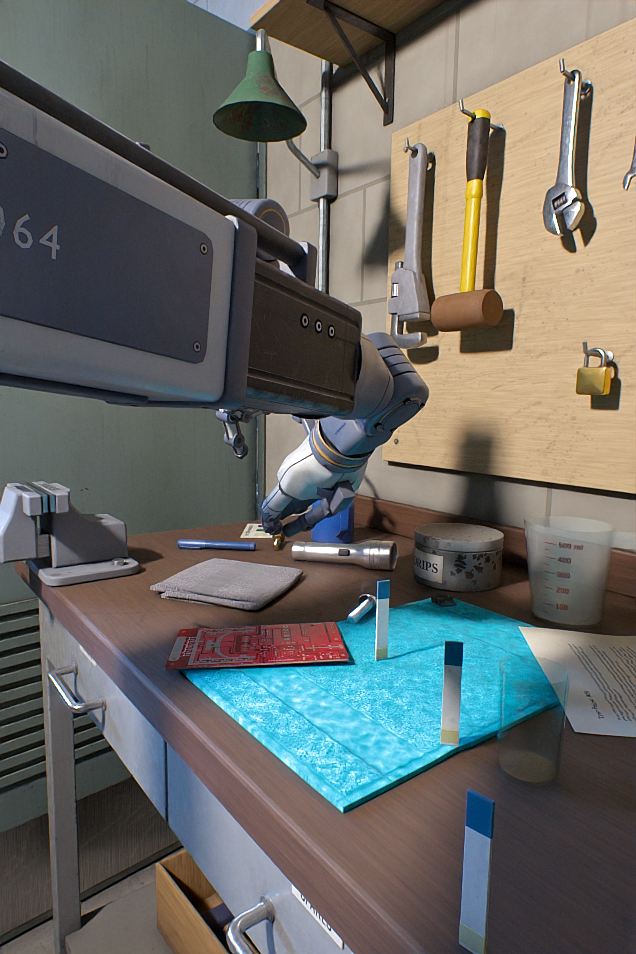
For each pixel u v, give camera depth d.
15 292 0.194
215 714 0.506
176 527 1.471
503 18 0.945
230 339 0.283
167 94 1.338
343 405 0.395
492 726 0.486
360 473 0.613
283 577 0.847
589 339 0.848
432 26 1.057
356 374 0.406
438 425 1.079
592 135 0.826
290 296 0.337
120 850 1.462
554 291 0.886
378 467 1.242
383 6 1.045
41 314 0.203
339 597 0.807
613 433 0.830
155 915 1.144
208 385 0.275
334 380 0.383
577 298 0.858
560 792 0.412
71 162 0.208
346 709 0.509
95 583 0.849
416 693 0.539
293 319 0.340
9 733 1.251
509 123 0.926
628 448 0.816
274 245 0.367
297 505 0.701
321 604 0.779
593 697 0.538
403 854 0.354
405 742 0.462
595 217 0.830
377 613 0.595
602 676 0.577
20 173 0.192
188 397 0.273
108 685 0.740
